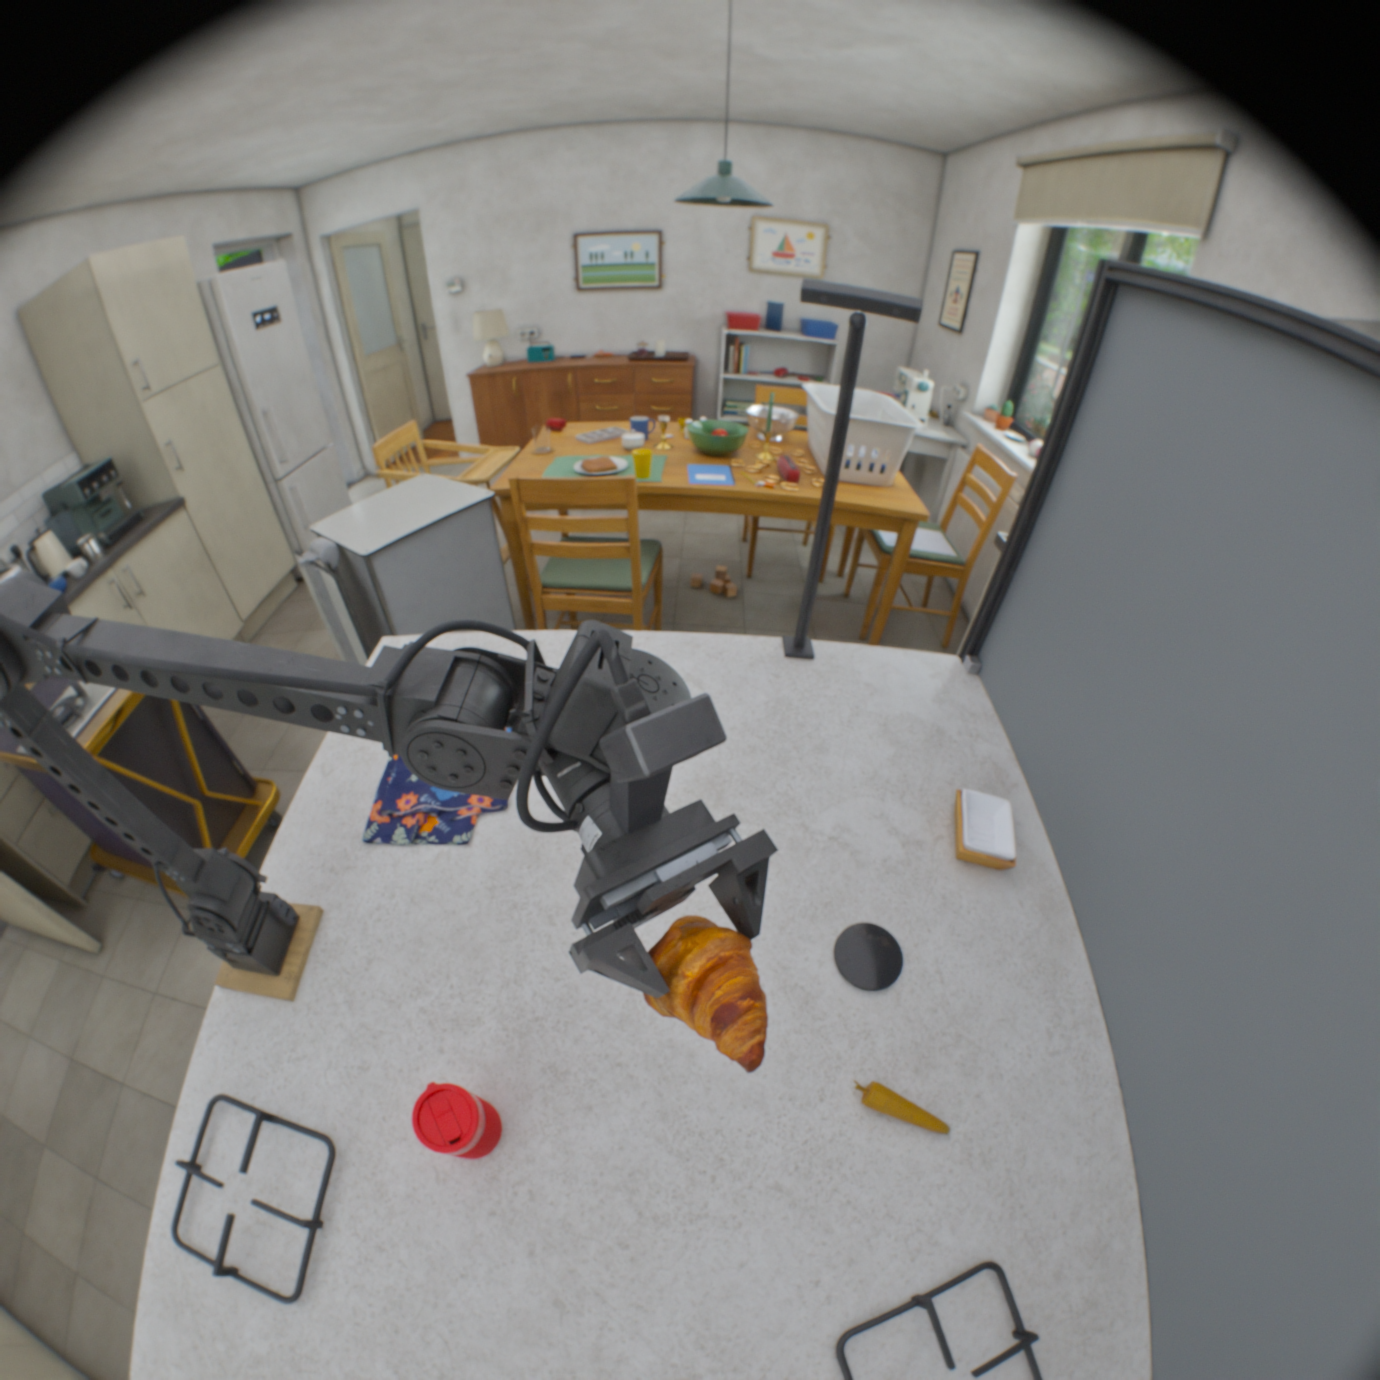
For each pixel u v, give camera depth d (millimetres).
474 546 1522
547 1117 593
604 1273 495
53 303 891
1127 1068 575
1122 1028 599
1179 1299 370
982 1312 446
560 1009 668
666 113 1741
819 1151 569
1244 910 420
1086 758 717
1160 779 562
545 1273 492
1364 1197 203
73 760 356
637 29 803
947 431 2508
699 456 1936
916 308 520
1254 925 404
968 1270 466
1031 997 664
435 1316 455
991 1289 460
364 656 1491
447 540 1437
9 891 1109
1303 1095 304
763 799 855
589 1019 661
